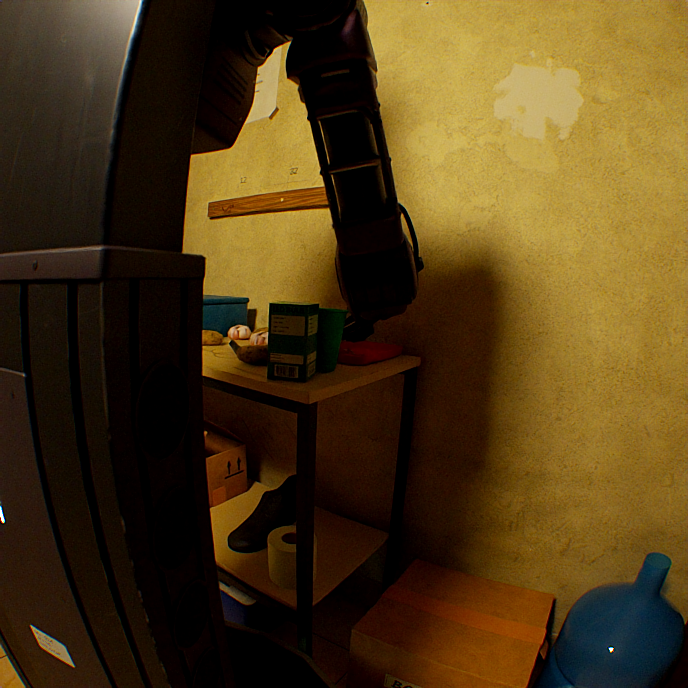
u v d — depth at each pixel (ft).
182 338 0.848
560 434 2.564
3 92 0.626
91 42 0.575
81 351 0.588
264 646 2.090
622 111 2.095
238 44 1.142
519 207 2.596
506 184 2.624
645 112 2.006
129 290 0.637
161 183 0.751
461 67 2.665
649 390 2.210
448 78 2.734
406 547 3.277
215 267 4.226
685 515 2.046
